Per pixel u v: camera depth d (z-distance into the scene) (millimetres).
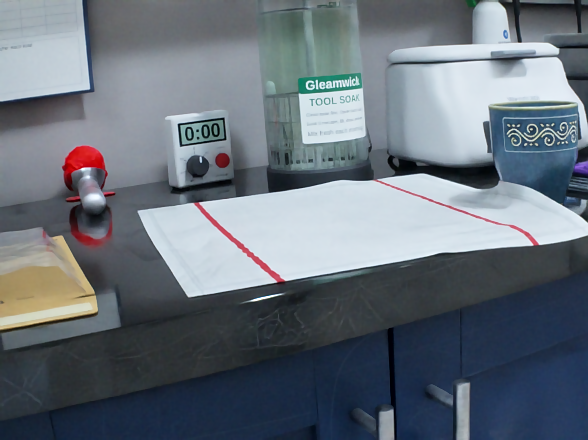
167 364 426
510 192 615
